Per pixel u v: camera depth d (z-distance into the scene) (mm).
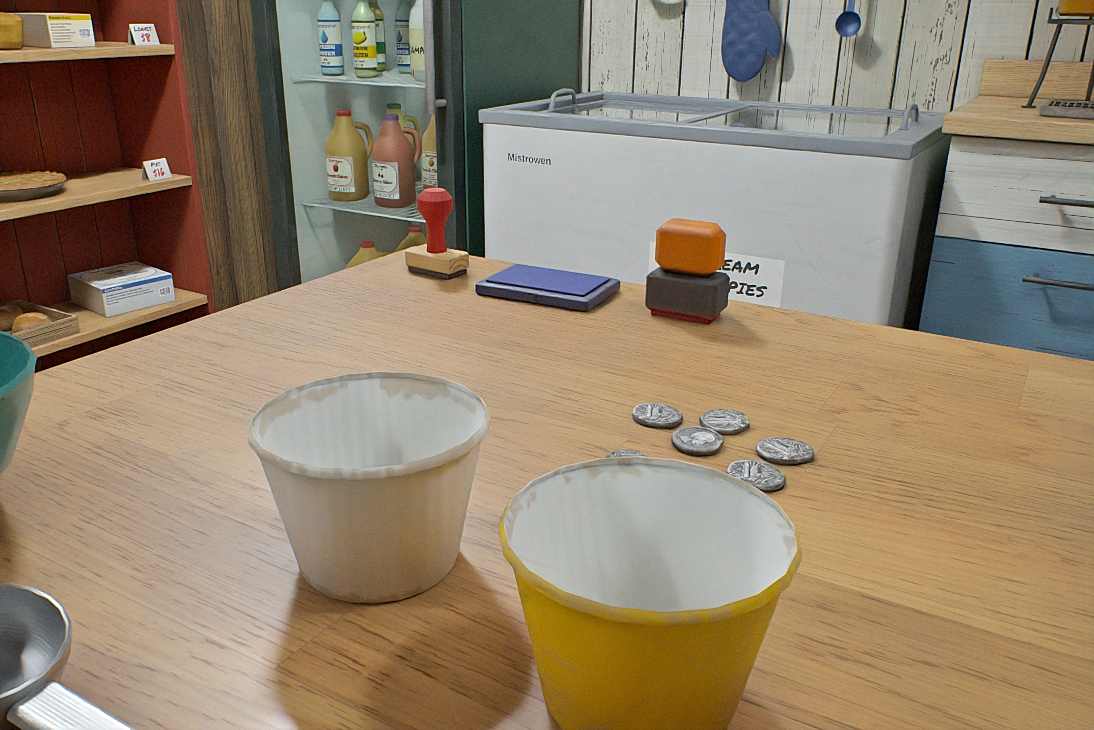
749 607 229
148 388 501
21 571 341
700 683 241
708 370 532
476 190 2316
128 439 443
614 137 1979
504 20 2274
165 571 342
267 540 362
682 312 609
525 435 451
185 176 2522
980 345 575
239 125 3006
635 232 2025
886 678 291
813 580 340
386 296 659
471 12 2154
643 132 1941
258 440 320
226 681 287
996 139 1749
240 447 436
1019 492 403
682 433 447
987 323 1861
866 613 322
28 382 362
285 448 345
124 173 2556
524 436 450
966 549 360
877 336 589
